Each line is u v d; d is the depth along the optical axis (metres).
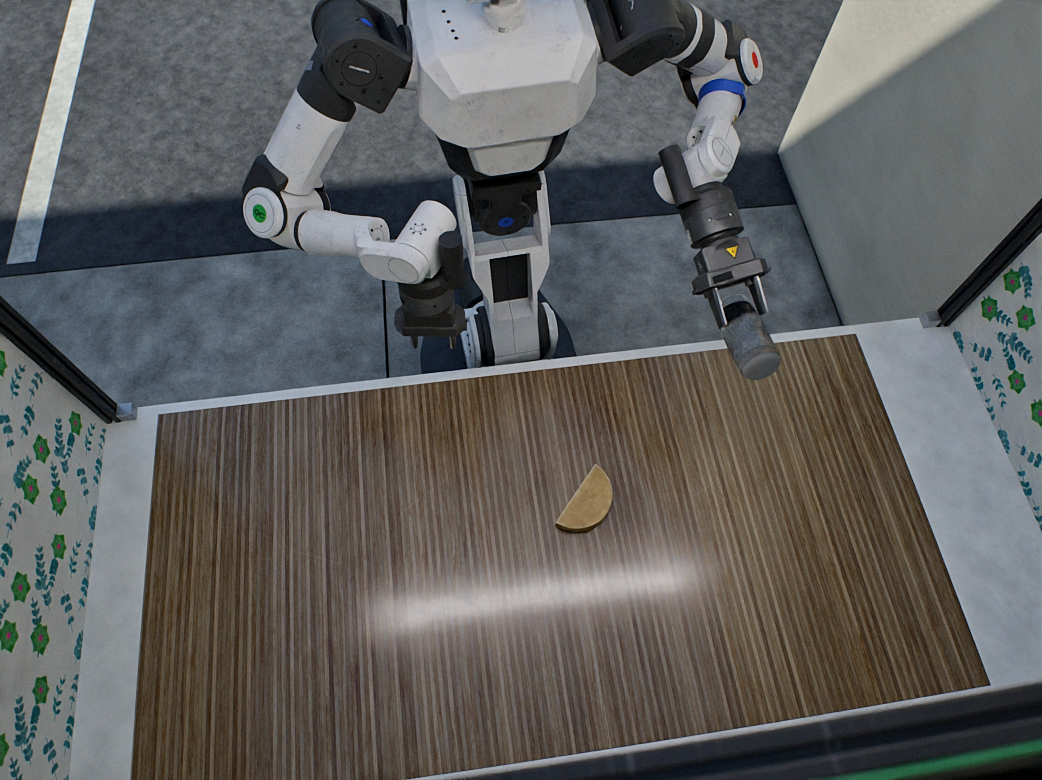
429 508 1.372
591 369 1.507
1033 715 0.416
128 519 1.357
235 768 1.173
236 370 2.310
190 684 1.229
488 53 1.014
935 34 1.793
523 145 1.174
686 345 1.536
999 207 1.647
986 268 1.399
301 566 1.321
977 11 1.641
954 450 1.437
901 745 0.403
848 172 2.271
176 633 1.265
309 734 1.197
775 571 1.326
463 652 1.258
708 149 1.131
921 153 1.905
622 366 1.511
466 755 1.186
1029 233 1.278
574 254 2.524
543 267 1.481
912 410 1.475
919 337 1.552
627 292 2.457
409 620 1.281
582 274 2.487
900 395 1.490
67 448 1.287
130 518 1.358
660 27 1.045
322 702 1.219
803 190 2.579
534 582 1.313
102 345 2.345
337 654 1.254
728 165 1.148
